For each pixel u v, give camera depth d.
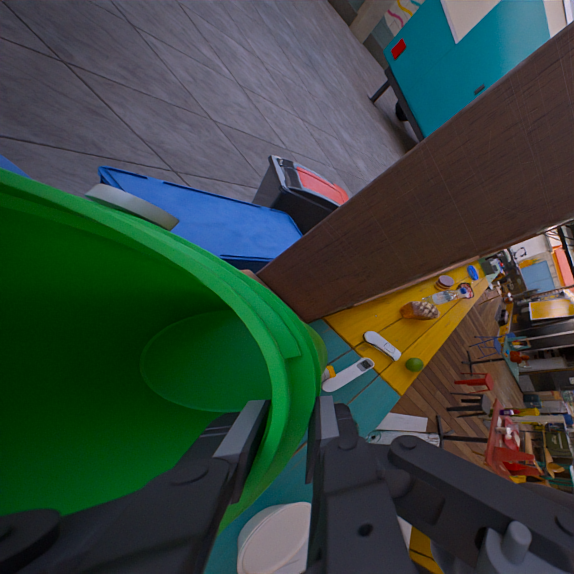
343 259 0.294
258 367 0.212
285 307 0.096
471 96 2.915
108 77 0.946
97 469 0.111
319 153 1.961
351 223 0.256
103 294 0.122
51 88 0.808
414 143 4.633
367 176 2.551
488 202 0.203
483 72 2.745
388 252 0.268
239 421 0.065
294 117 1.834
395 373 0.647
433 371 2.452
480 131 0.173
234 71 1.483
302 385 0.083
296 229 1.176
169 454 0.131
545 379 5.356
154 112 1.044
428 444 0.069
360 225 0.255
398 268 0.279
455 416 2.556
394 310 0.740
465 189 0.201
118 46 1.007
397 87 3.078
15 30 0.780
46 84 0.801
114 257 0.087
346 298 0.343
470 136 0.176
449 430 2.357
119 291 0.124
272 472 0.078
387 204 0.230
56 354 0.129
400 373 0.666
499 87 0.155
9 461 0.099
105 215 0.051
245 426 0.063
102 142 0.874
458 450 2.385
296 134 1.792
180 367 0.188
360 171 2.454
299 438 0.082
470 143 0.179
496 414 1.819
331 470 0.052
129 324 0.157
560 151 0.167
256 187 1.362
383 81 4.158
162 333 0.184
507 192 0.194
